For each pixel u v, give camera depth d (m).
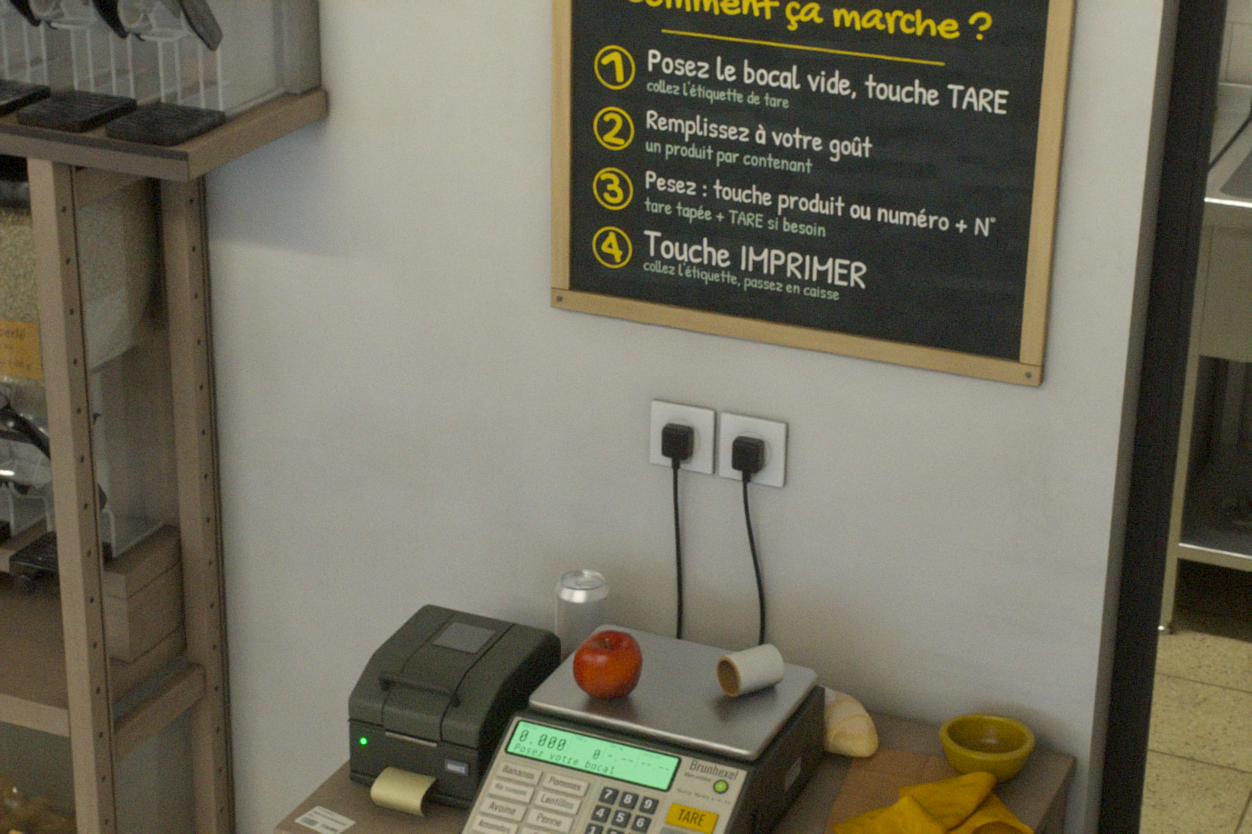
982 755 2.900
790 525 3.072
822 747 2.947
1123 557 3.000
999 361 2.864
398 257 3.180
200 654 3.470
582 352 3.113
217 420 3.390
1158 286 2.864
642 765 2.750
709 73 2.904
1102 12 2.699
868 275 2.906
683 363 3.058
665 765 2.744
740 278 2.977
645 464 3.130
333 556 3.386
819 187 2.894
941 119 2.805
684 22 2.896
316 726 3.500
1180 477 4.868
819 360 2.979
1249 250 4.646
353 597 3.395
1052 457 2.896
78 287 3.047
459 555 3.298
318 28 3.110
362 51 3.099
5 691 3.290
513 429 3.195
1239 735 4.633
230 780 3.582
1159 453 2.932
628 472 3.144
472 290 3.150
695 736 2.766
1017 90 2.757
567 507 3.201
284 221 3.234
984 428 2.920
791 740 2.829
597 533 3.195
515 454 3.207
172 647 3.447
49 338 3.045
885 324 2.918
